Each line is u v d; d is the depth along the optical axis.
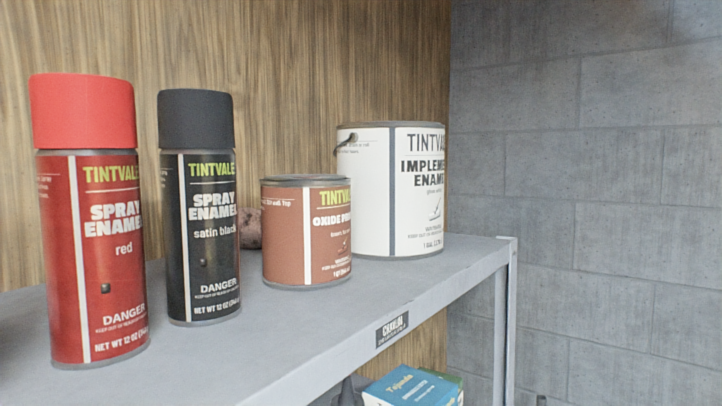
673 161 1.097
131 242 0.319
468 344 1.470
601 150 1.188
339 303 0.431
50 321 0.307
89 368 0.304
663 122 1.101
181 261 0.372
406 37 1.176
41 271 0.515
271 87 0.791
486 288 1.414
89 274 0.299
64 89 0.284
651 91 1.110
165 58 0.625
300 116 0.856
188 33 0.652
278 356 0.322
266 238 0.484
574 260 1.253
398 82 1.155
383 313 0.404
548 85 1.250
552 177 1.267
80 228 0.295
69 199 0.291
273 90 0.795
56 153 0.288
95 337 0.304
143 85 0.601
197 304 0.376
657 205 1.125
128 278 0.317
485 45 1.344
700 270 1.086
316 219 0.466
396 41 1.135
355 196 0.605
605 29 1.156
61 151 0.289
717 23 1.029
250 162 0.760
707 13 1.037
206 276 0.376
